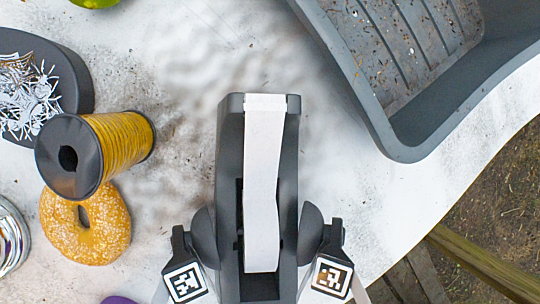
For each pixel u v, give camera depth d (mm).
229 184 154
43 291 183
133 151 136
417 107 184
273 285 163
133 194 181
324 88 188
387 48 187
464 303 1357
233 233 152
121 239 164
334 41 129
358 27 182
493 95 216
